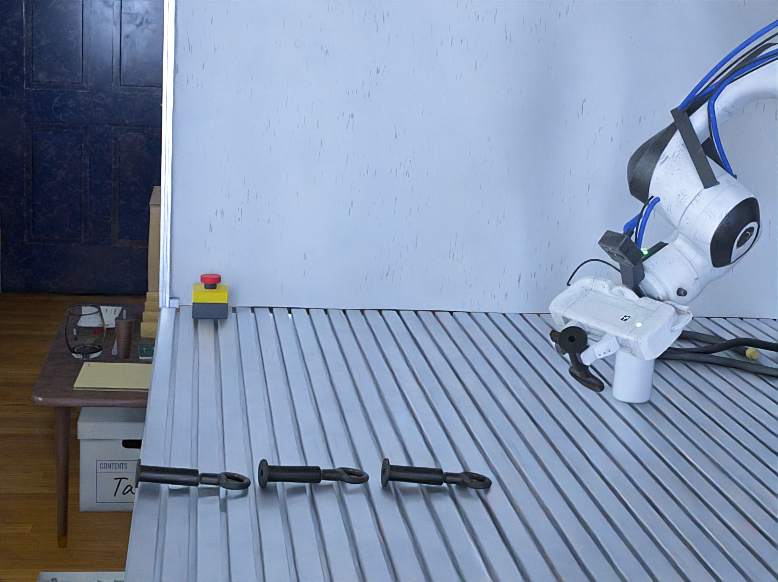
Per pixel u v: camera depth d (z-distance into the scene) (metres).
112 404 3.286
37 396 3.269
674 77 2.692
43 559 3.352
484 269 2.725
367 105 2.619
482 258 2.719
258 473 1.717
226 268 2.650
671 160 1.670
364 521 1.616
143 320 3.987
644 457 1.906
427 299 2.731
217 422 1.990
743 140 2.745
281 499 1.703
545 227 2.727
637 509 1.706
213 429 1.921
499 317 2.706
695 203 1.646
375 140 2.639
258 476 1.716
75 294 6.178
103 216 6.104
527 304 2.755
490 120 2.657
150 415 1.967
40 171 6.024
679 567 1.539
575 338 1.667
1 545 3.421
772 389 2.294
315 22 2.570
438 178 2.676
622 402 2.168
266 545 1.530
